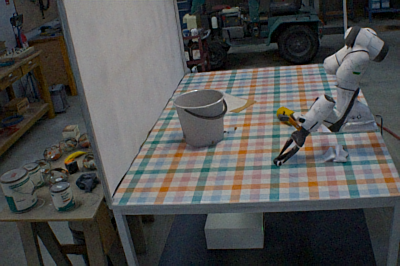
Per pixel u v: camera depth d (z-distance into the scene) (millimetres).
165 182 2168
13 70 4745
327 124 2154
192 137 2444
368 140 2264
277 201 1894
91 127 1879
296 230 2661
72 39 1794
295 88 3084
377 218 2994
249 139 2466
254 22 6480
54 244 2669
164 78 3140
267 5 8917
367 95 4991
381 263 2594
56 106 5761
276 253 2500
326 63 2316
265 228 2724
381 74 5557
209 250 2608
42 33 6440
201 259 2544
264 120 2667
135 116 2518
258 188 2008
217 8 7951
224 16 6580
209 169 2225
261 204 1913
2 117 5360
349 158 2129
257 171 2144
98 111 2033
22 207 2271
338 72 2041
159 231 3228
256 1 6268
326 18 8868
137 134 2538
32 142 5068
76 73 1784
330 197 1862
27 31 6246
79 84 1799
